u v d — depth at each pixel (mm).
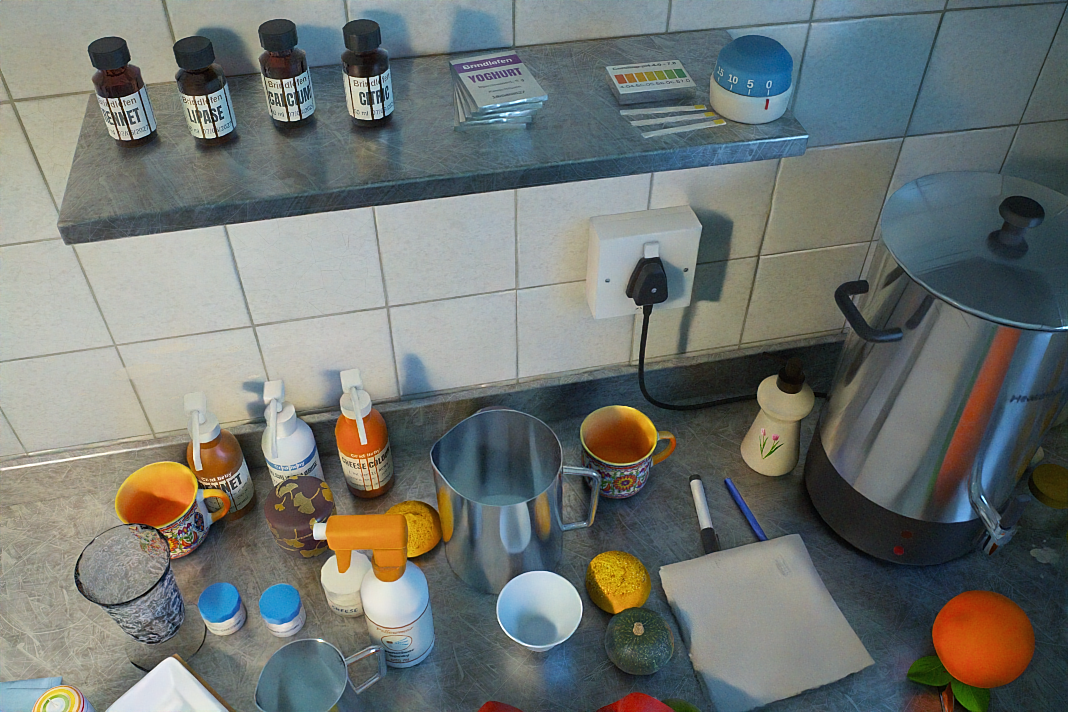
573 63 853
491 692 966
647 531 1110
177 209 693
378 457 1093
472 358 1156
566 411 1224
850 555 1087
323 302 1044
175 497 1111
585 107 797
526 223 1027
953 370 856
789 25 923
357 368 1126
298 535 1028
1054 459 1189
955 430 900
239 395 1116
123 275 960
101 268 948
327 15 817
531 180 744
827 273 1186
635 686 972
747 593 1037
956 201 895
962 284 819
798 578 1040
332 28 826
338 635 1011
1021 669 912
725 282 1158
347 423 1067
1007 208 840
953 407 883
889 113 1027
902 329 878
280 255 986
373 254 1012
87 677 971
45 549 1083
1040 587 1055
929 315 842
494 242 1036
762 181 1057
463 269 1054
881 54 970
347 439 1065
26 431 1082
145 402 1091
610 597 1017
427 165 733
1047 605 1039
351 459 1086
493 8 846
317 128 772
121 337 1016
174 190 708
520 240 1042
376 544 854
